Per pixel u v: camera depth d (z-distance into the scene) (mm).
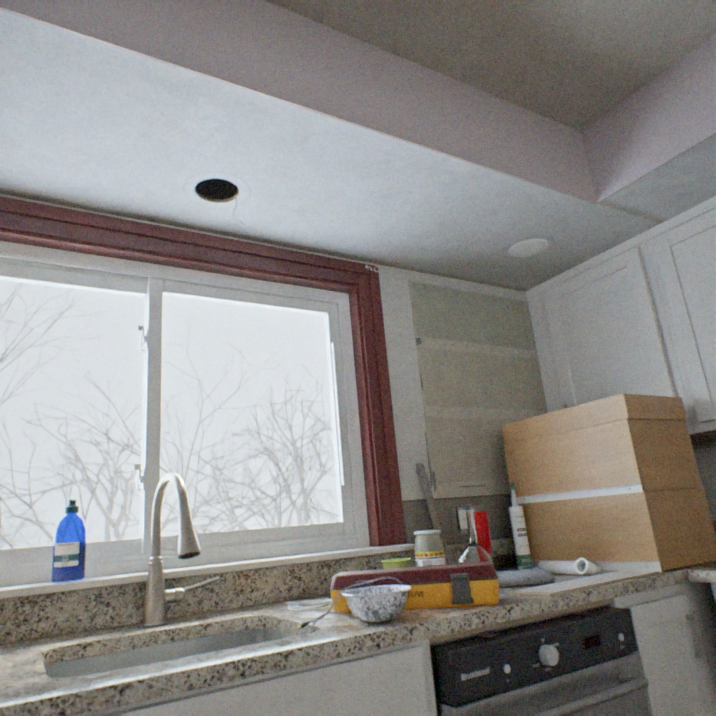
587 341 2361
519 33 1591
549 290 2543
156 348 1789
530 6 1508
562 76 1763
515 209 1946
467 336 2412
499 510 2216
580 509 1877
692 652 1550
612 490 1782
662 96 1771
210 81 1288
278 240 2020
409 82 1622
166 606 1439
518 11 1520
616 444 1783
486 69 1710
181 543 1278
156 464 1690
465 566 1331
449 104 1687
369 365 2096
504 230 2085
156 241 1813
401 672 1109
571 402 2397
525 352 2569
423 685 1124
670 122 1742
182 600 1543
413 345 2246
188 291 1898
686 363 1995
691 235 2014
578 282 2412
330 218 1904
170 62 1230
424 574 1337
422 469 2086
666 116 1754
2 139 1414
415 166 1662
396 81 1594
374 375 2095
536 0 1492
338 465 2000
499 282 2554
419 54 1634
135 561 1581
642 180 1835
